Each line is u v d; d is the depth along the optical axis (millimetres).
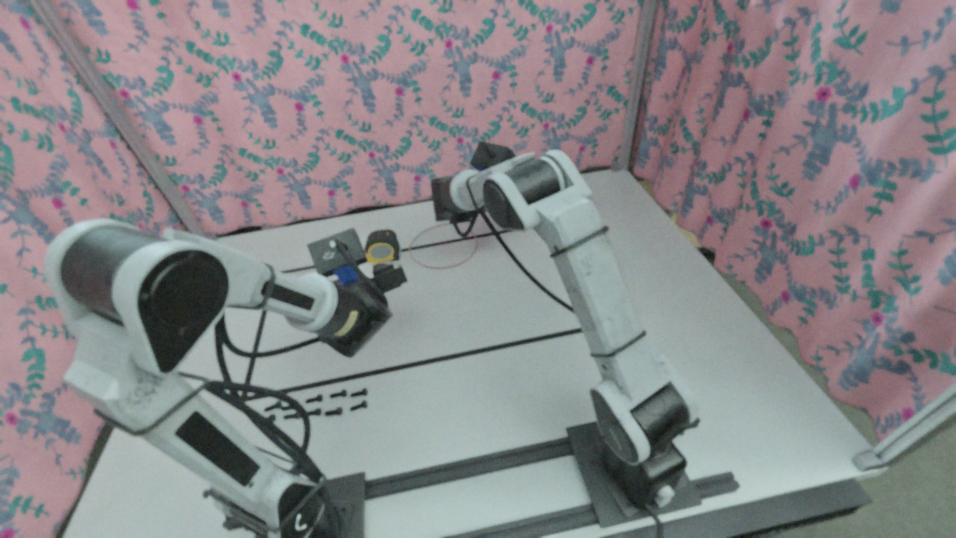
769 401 628
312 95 891
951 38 417
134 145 863
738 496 542
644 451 435
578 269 425
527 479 580
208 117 889
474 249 940
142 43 784
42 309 627
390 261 936
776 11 610
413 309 826
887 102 492
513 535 515
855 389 591
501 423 641
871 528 1115
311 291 401
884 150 497
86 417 672
